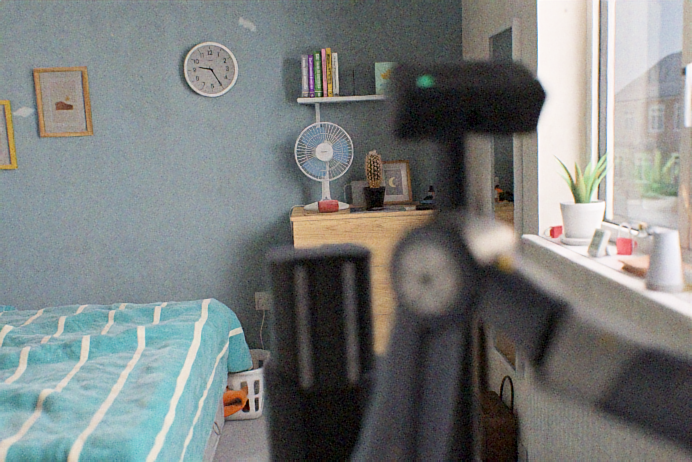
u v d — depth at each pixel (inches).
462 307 21.99
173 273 130.76
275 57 126.05
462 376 32.39
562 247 79.19
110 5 123.47
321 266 33.67
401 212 113.67
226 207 129.47
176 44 124.93
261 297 130.84
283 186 129.41
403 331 23.59
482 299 21.84
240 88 126.54
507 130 29.51
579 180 77.72
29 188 127.32
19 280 129.61
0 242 128.46
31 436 62.76
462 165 31.23
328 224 113.59
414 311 23.00
